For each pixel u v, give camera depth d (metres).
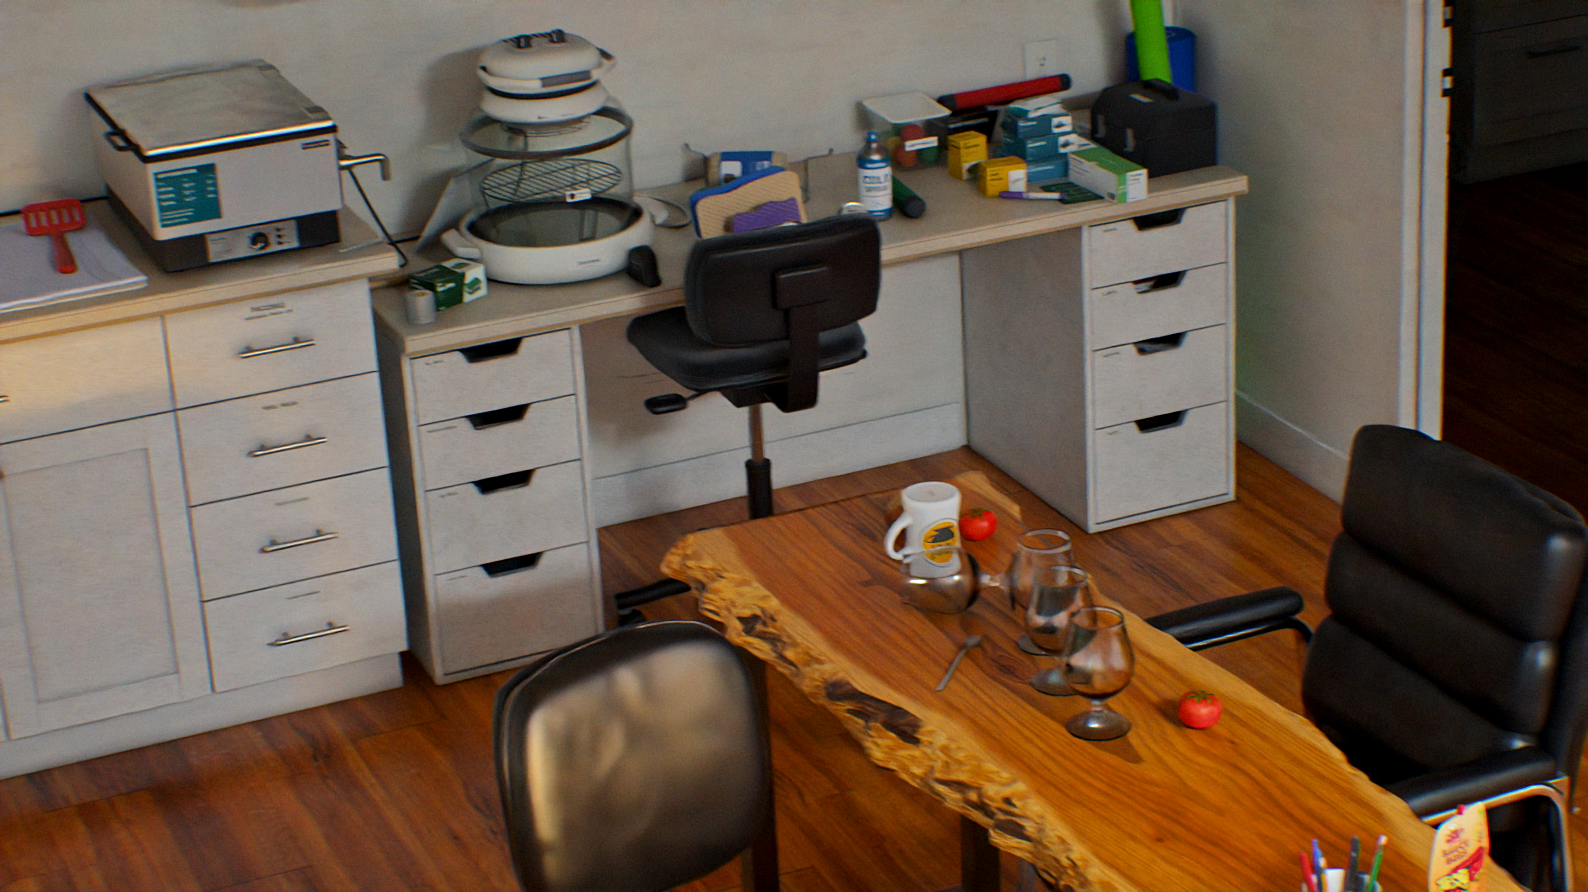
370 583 6.071
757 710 4.367
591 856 4.237
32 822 5.832
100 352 5.710
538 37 6.205
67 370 5.696
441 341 5.977
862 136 6.893
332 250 5.875
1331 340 6.761
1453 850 3.622
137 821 5.813
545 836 4.180
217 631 5.977
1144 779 4.148
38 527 5.778
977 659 4.500
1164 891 3.884
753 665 4.976
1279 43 6.717
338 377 5.908
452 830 5.717
